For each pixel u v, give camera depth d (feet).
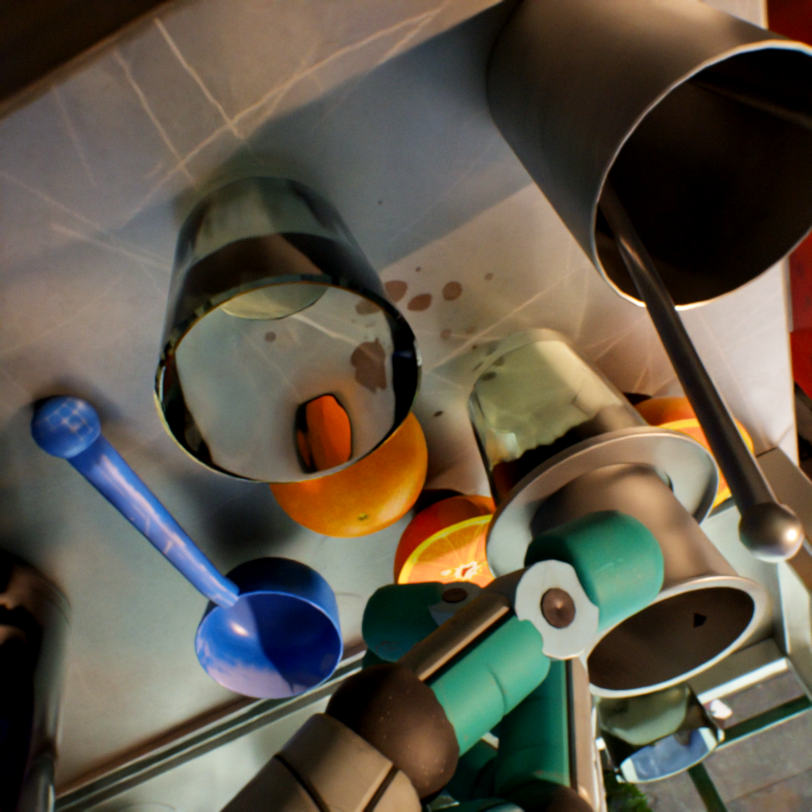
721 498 1.258
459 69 0.824
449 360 1.100
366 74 0.804
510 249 0.997
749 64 0.711
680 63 0.566
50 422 0.943
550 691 0.530
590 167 0.612
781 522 0.411
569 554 0.528
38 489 1.075
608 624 0.536
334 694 0.470
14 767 0.961
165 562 1.244
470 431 1.211
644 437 0.874
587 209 0.623
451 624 0.500
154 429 1.054
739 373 1.276
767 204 0.726
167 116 0.784
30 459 1.036
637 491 0.871
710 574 0.777
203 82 0.771
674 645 0.924
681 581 0.757
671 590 0.755
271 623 1.347
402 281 0.990
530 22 0.754
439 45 0.803
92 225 0.841
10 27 1.085
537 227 0.985
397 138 0.859
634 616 0.961
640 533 0.550
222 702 1.577
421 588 0.689
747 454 0.451
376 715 0.437
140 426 1.044
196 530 1.211
